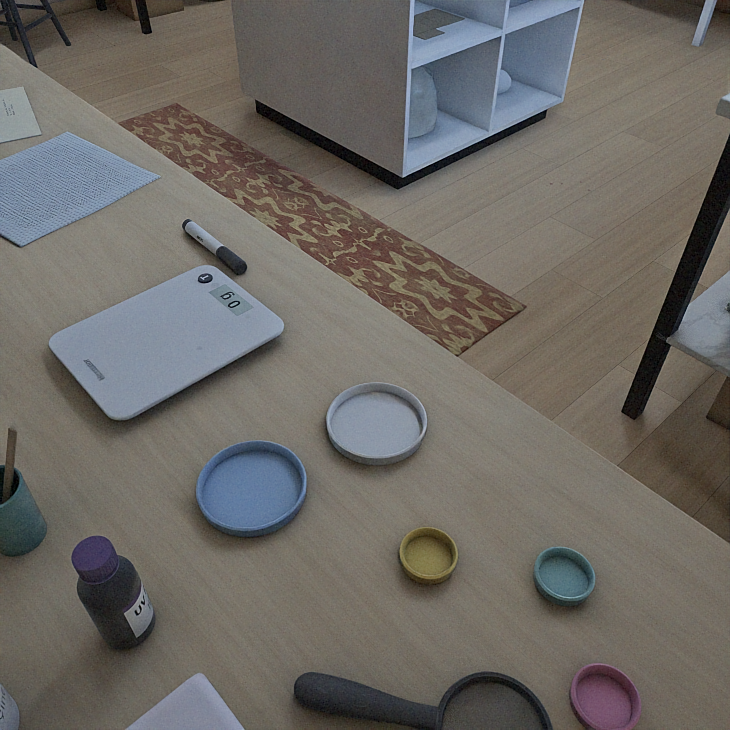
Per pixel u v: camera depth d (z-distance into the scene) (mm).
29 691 518
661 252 2235
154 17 3829
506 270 2163
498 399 733
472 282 2107
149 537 612
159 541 609
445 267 2161
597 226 2343
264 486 648
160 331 782
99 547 479
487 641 546
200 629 552
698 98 3085
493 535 614
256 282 876
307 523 623
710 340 1515
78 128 1183
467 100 2628
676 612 564
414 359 776
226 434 697
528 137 2810
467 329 1951
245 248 930
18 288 866
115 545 606
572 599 559
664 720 504
